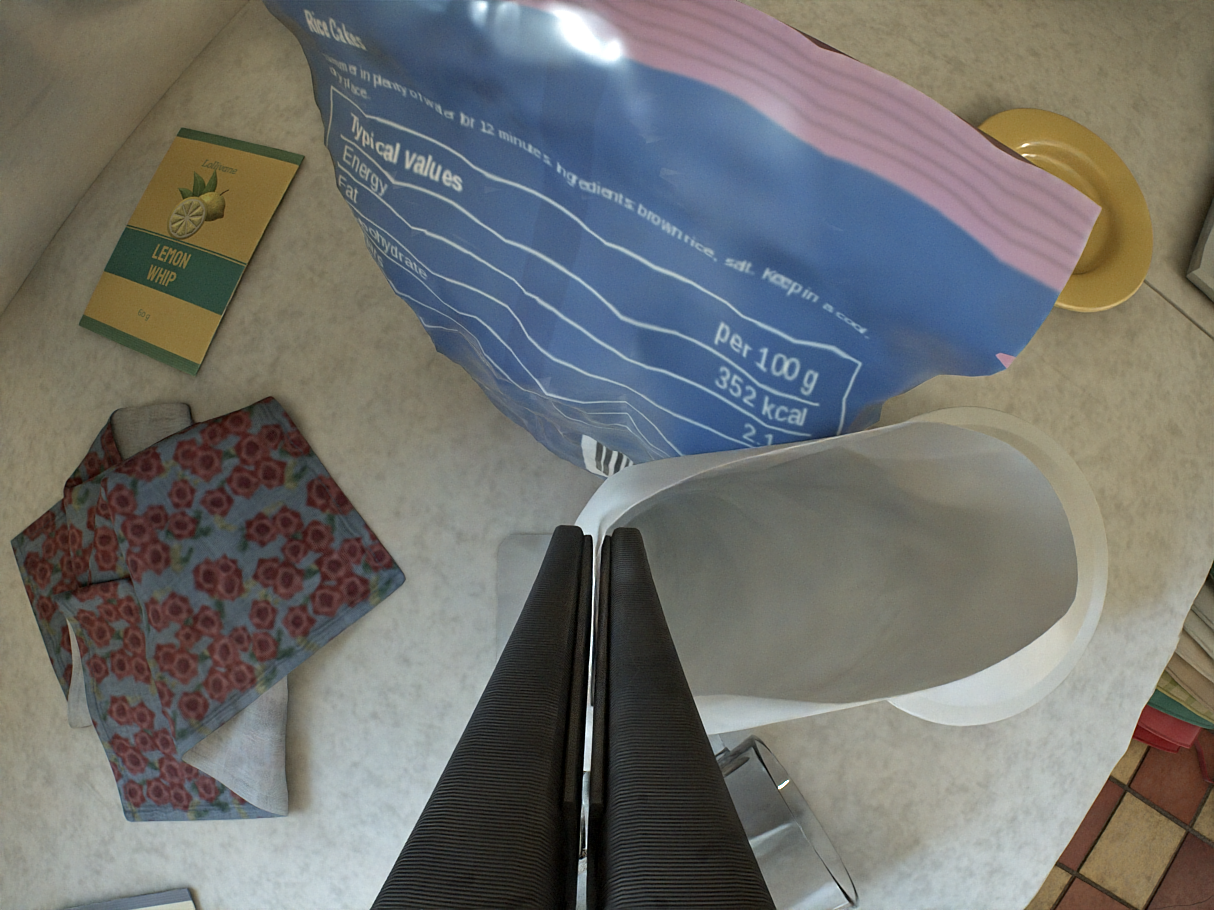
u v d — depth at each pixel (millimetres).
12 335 372
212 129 390
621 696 71
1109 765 301
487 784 61
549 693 71
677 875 53
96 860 311
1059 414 336
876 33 383
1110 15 384
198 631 316
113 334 362
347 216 372
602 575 89
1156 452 330
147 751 319
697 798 60
